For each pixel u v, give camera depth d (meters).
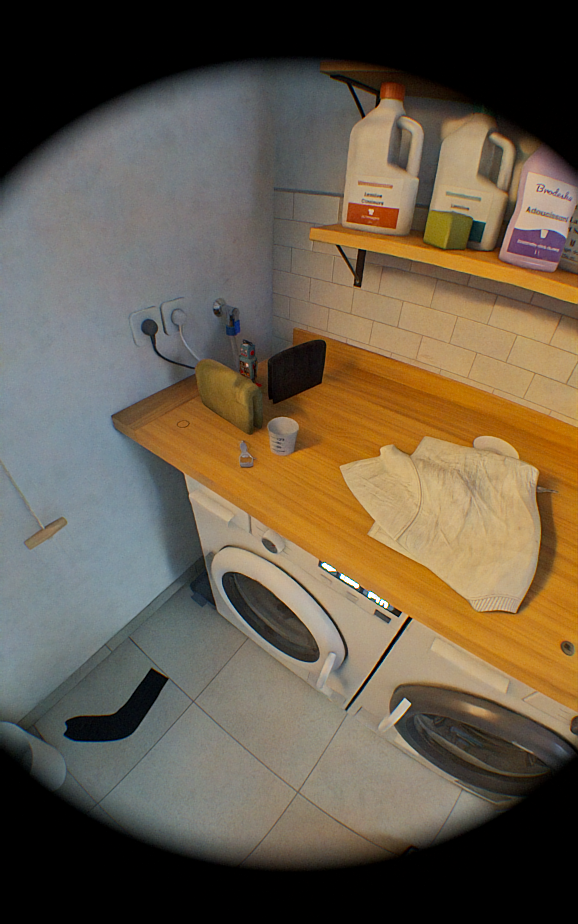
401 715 0.710
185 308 0.896
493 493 0.638
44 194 0.530
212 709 1.147
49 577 0.903
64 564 0.930
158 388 0.952
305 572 0.766
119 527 1.051
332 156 0.815
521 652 0.475
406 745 0.954
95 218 0.626
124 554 1.118
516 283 0.555
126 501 1.031
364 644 0.785
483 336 0.846
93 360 0.765
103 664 1.227
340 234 0.689
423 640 0.628
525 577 0.516
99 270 0.684
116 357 0.809
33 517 0.796
